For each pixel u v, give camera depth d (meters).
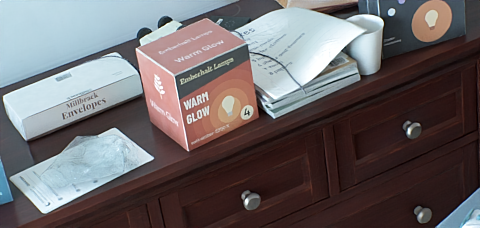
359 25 2.032
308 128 2.001
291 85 1.937
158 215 1.932
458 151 2.234
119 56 2.104
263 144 1.963
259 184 2.026
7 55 2.178
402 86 2.066
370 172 2.138
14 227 1.762
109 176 1.848
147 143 1.923
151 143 1.921
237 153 1.934
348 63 1.980
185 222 1.973
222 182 1.973
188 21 2.306
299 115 1.942
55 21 2.198
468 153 2.250
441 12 2.051
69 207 1.794
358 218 2.187
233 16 2.296
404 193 2.220
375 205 2.194
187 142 1.873
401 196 2.219
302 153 2.034
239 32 2.140
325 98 1.967
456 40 2.079
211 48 1.864
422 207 2.263
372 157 2.128
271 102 1.927
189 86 1.830
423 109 2.147
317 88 1.966
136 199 1.884
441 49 2.058
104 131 1.977
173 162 1.860
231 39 1.881
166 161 1.866
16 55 2.188
